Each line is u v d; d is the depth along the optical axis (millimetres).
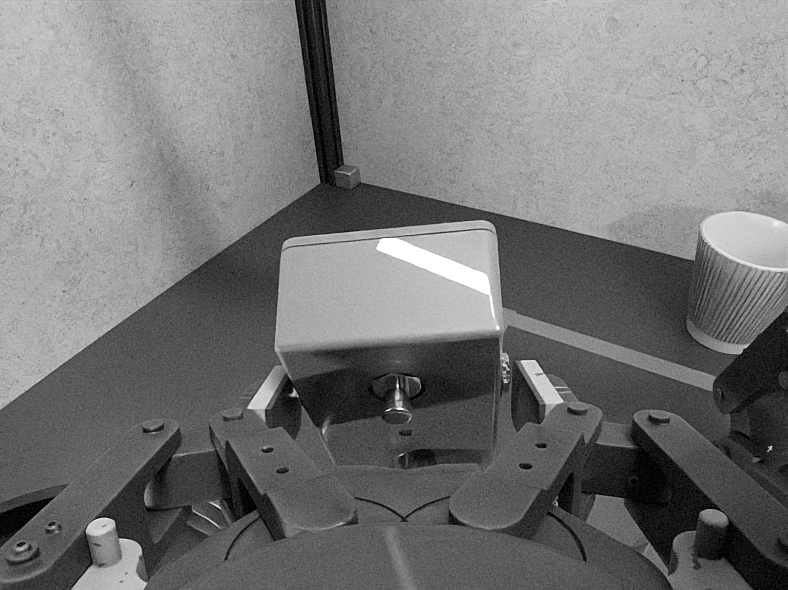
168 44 549
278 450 107
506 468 98
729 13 478
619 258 644
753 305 459
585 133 618
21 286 488
